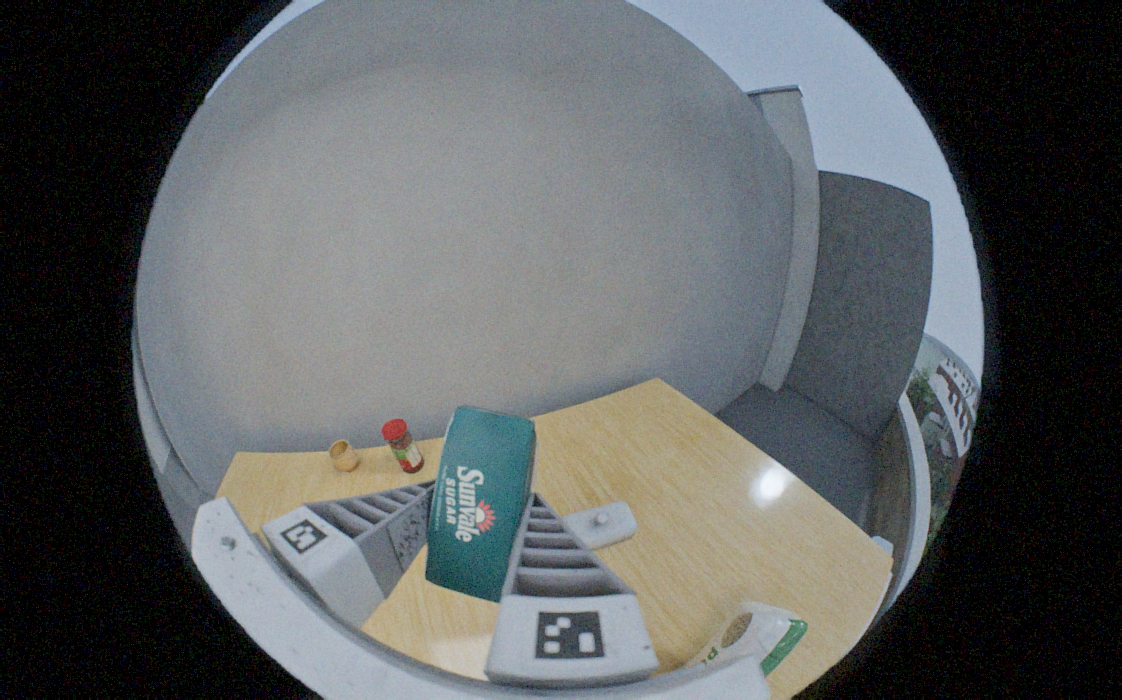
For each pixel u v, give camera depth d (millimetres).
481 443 88
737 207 907
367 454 483
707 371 1289
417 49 212
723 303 1109
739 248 1023
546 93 427
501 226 554
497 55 315
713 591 191
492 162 474
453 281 557
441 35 209
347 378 502
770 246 1229
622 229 694
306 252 339
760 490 373
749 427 1481
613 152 577
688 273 895
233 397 246
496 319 643
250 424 307
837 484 626
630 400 799
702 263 915
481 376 687
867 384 865
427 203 454
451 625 157
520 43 309
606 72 435
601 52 387
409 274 501
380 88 242
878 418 656
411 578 223
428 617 158
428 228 480
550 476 513
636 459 554
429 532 66
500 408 757
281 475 275
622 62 424
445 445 86
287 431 416
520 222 569
